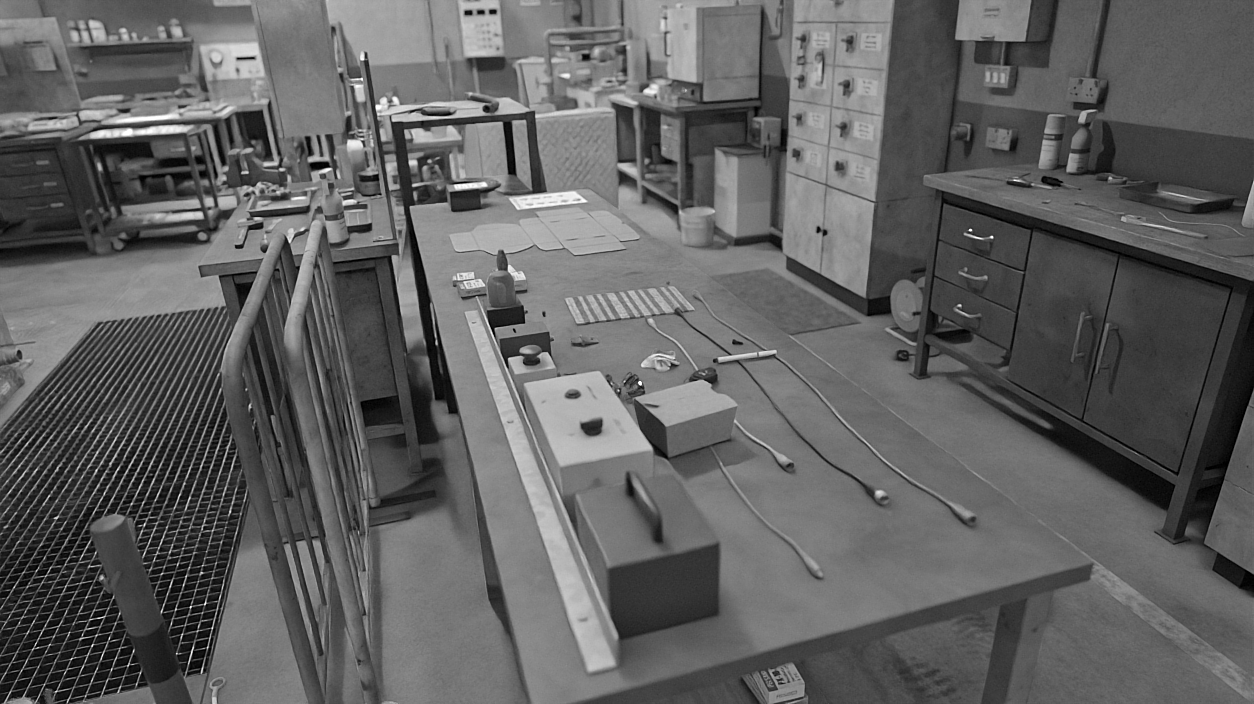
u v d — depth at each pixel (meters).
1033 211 2.564
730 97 5.465
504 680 1.925
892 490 1.111
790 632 0.868
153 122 6.168
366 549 2.055
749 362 1.528
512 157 3.676
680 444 1.207
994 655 1.057
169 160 8.543
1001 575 0.939
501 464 1.218
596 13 9.122
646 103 5.936
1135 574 2.181
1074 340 2.540
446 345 1.670
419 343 3.949
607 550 0.847
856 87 3.776
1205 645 1.936
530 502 1.113
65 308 4.682
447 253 2.322
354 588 1.618
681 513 0.904
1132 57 2.795
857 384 3.327
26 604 2.272
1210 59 2.536
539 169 3.108
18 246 6.115
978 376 3.350
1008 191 2.754
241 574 2.340
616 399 1.197
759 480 1.148
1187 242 2.123
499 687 1.906
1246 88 2.445
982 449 2.812
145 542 2.542
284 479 2.686
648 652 0.850
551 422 1.139
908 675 1.888
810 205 4.363
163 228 6.471
